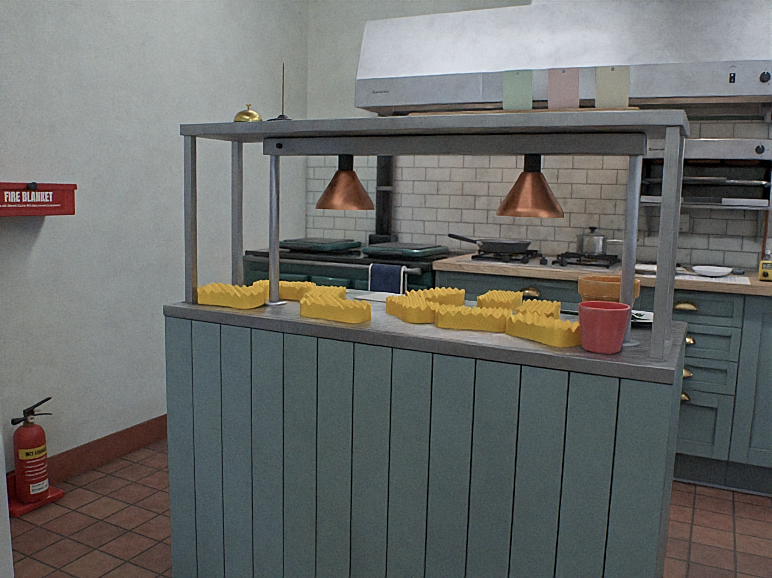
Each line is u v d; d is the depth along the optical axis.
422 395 1.503
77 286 2.778
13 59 2.431
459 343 1.447
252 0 3.636
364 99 3.351
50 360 2.686
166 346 1.839
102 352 2.922
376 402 1.558
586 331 1.379
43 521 2.411
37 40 2.512
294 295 1.969
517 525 1.434
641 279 2.819
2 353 2.492
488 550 1.470
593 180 3.468
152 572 2.117
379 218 3.931
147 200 3.089
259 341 1.692
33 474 2.475
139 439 3.135
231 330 1.729
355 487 1.609
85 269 2.808
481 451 1.454
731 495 2.782
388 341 1.524
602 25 2.869
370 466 1.584
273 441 1.706
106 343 2.939
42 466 2.501
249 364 1.714
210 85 3.401
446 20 3.208
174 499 1.889
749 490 2.803
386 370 1.538
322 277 3.490
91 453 2.886
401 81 3.252
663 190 1.286
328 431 1.627
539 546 1.416
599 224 3.478
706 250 3.261
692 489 2.840
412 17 3.295
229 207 3.615
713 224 3.234
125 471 2.884
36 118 2.541
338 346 1.589
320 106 4.157
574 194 3.519
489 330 1.577
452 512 1.500
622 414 1.311
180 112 3.229
